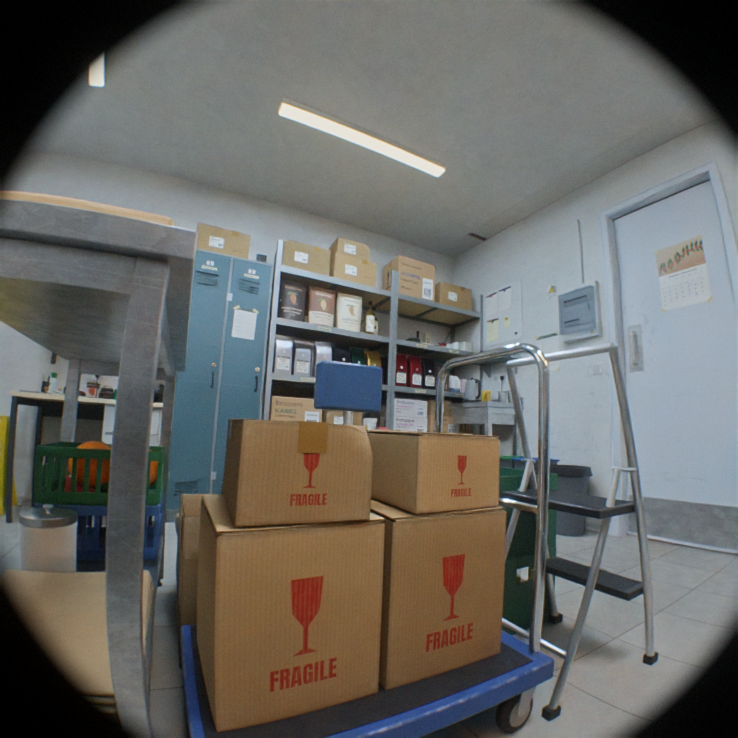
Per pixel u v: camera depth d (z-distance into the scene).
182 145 2.460
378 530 0.644
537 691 0.831
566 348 2.800
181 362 1.267
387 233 3.677
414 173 2.768
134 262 0.445
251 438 0.557
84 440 2.390
